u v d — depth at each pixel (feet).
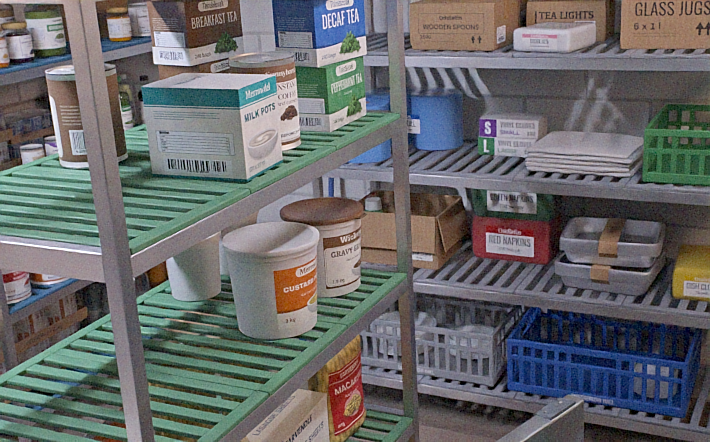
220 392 6.142
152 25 7.330
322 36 6.874
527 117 11.299
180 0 7.213
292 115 6.506
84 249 4.783
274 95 6.057
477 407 12.229
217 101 5.706
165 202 5.492
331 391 7.771
